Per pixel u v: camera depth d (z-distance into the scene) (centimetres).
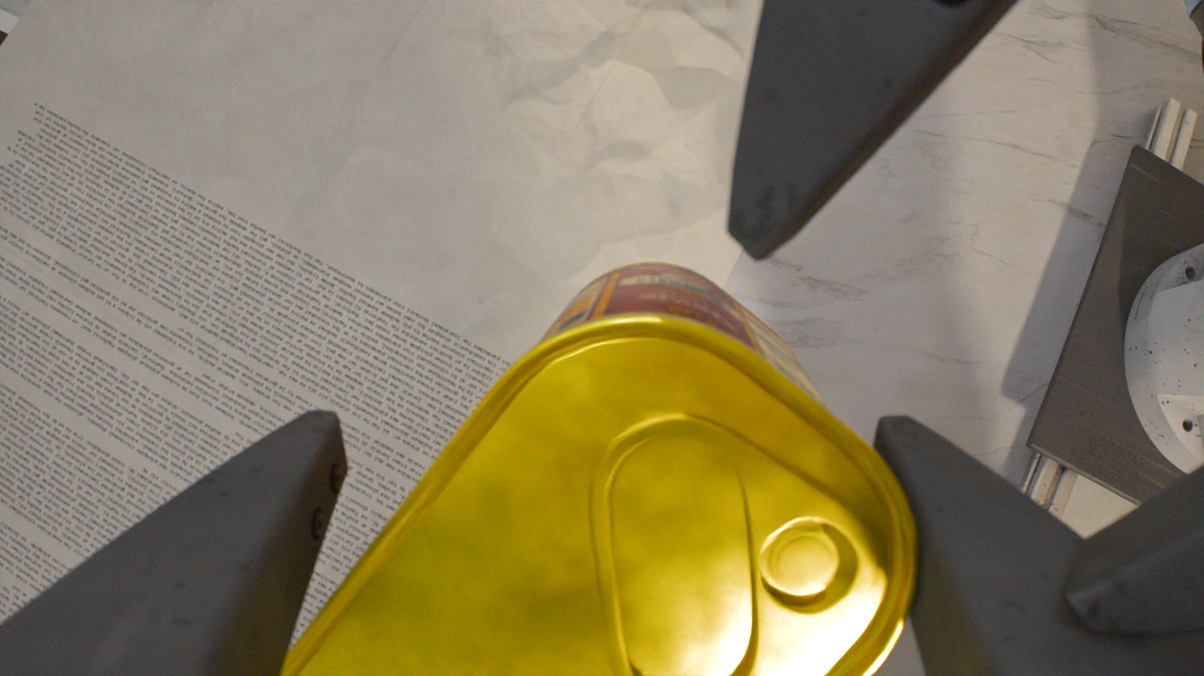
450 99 47.7
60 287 44.8
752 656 11.1
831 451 10.7
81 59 47.0
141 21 47.6
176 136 46.6
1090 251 48.5
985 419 46.6
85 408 43.9
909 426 12.4
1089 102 50.1
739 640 11.2
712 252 47.1
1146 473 43.9
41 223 45.3
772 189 8.4
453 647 11.5
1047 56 50.5
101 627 8.6
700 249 47.1
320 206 46.4
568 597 11.2
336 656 11.6
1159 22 51.5
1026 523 10.4
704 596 11.1
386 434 44.6
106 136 46.3
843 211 48.0
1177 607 7.6
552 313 46.1
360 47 48.0
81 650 8.3
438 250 46.3
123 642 8.5
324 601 43.1
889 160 48.7
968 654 9.0
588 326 10.3
